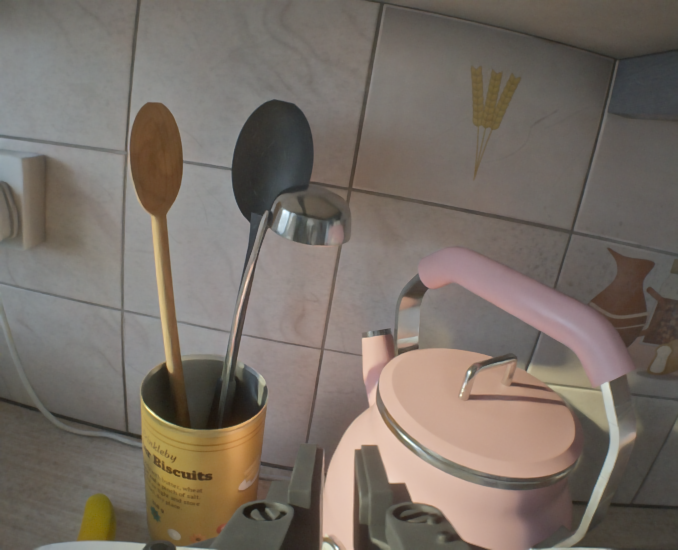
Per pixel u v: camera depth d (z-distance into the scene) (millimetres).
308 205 287
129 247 411
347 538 270
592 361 216
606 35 285
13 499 363
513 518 238
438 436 247
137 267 417
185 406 379
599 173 371
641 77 307
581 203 381
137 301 428
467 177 378
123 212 403
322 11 344
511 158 372
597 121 358
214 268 414
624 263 394
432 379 298
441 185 382
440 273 310
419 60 352
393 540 80
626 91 327
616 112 339
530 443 248
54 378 462
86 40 355
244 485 346
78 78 366
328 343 432
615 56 334
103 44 356
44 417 472
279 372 444
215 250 408
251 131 350
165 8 346
